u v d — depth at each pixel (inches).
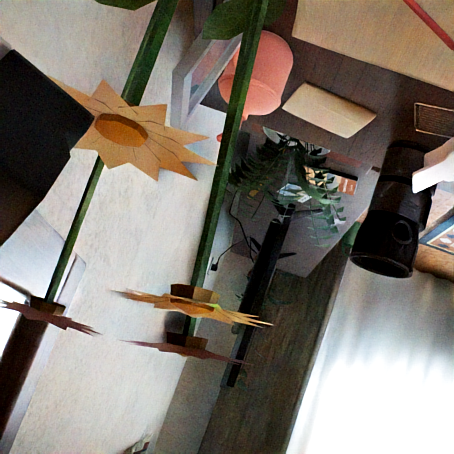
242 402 162.10
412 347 174.00
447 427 169.07
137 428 96.65
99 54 23.66
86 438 51.69
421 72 29.97
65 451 44.44
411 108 33.65
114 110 5.58
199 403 172.21
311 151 53.97
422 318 177.31
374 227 35.60
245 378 163.54
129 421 81.19
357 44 29.59
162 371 106.43
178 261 73.37
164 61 33.88
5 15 15.85
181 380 173.32
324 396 169.85
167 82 36.31
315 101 35.89
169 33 32.81
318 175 51.56
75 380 39.66
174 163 6.19
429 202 36.52
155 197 45.17
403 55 29.19
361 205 89.66
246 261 183.28
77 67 21.95
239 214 114.49
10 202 1.98
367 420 167.78
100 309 39.82
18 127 2.07
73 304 32.74
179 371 161.01
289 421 161.77
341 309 174.39
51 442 38.82
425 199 36.43
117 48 25.47
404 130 36.15
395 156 37.02
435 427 170.30
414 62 29.41
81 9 20.48
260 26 8.16
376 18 27.39
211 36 10.51
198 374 174.13
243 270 182.54
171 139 5.74
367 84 32.88
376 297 177.77
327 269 172.60
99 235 33.17
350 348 171.95
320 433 166.04
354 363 172.61
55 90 2.34
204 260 7.31
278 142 57.23
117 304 44.97
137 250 45.41
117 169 32.13
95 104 5.48
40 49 18.55
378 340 174.55
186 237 72.92
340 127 37.89
